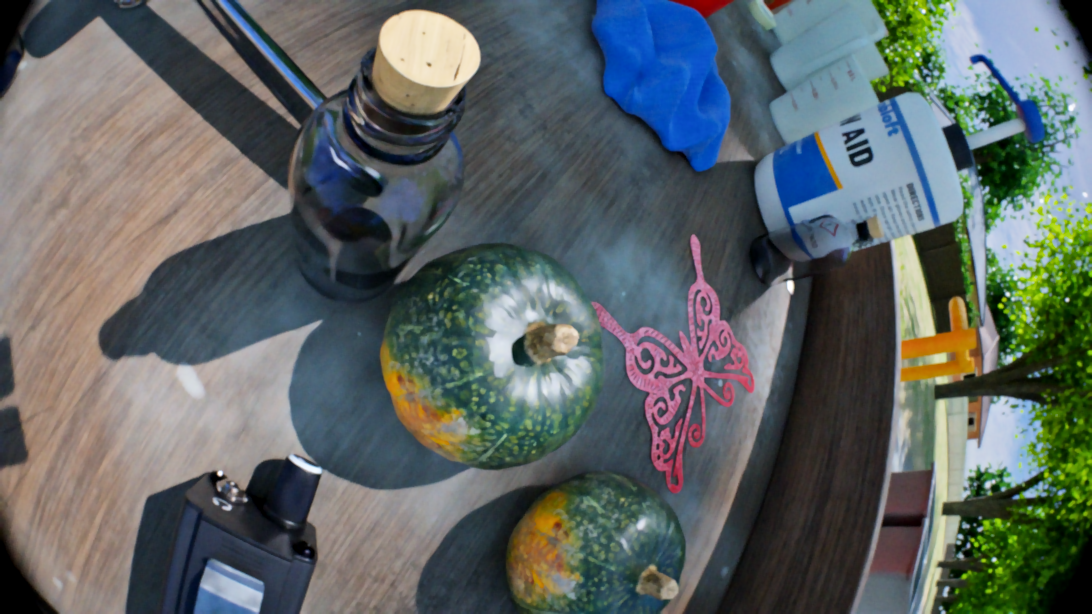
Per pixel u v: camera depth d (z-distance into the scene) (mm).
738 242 272
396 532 121
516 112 185
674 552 124
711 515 207
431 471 133
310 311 121
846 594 144
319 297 124
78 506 56
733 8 441
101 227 79
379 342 133
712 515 208
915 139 179
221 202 108
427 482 131
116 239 83
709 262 245
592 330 123
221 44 109
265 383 109
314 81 132
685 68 207
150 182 92
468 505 137
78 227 73
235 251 109
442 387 97
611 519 117
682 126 236
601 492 126
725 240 262
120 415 76
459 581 128
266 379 109
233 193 111
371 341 131
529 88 192
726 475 220
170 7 93
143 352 85
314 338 121
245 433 101
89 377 71
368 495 119
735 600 196
